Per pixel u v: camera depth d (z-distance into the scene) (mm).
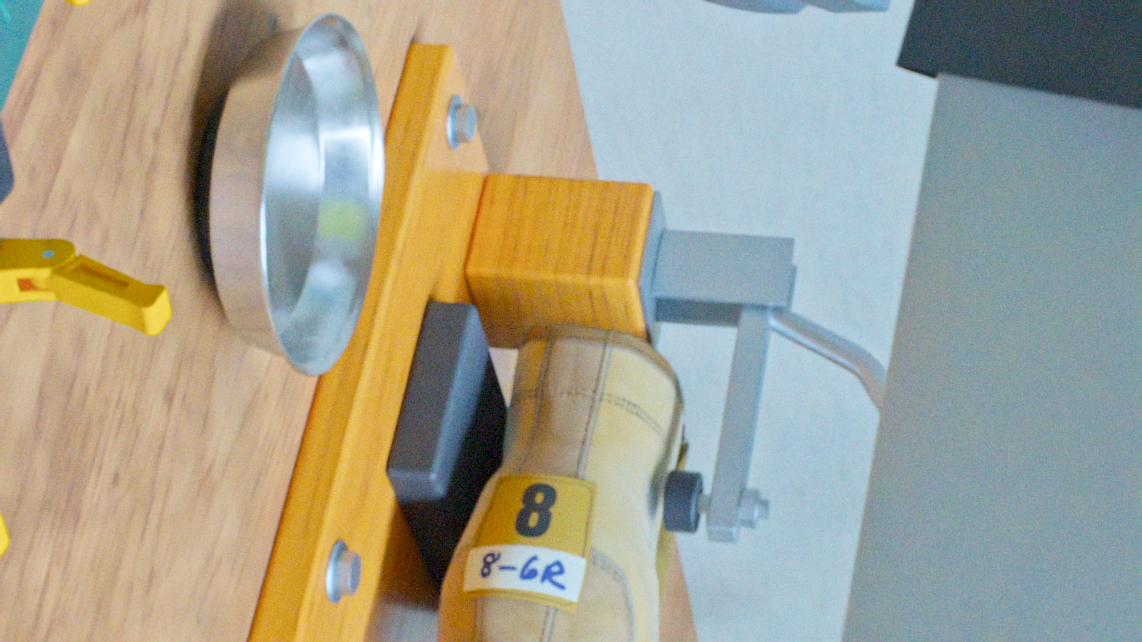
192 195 643
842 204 1199
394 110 825
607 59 1128
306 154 701
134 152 600
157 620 642
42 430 558
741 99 1136
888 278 1252
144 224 610
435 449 791
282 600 721
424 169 812
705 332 1337
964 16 143
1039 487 135
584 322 890
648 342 899
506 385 962
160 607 643
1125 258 132
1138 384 130
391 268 787
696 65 1119
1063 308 135
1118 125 134
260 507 720
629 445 820
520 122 1026
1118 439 131
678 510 827
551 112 1087
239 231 623
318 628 731
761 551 1577
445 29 891
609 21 1101
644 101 1152
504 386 959
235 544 700
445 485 798
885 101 1116
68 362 570
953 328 142
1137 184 132
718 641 1725
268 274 676
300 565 727
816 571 1589
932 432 142
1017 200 139
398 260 790
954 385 141
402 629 830
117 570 611
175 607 654
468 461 828
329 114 709
